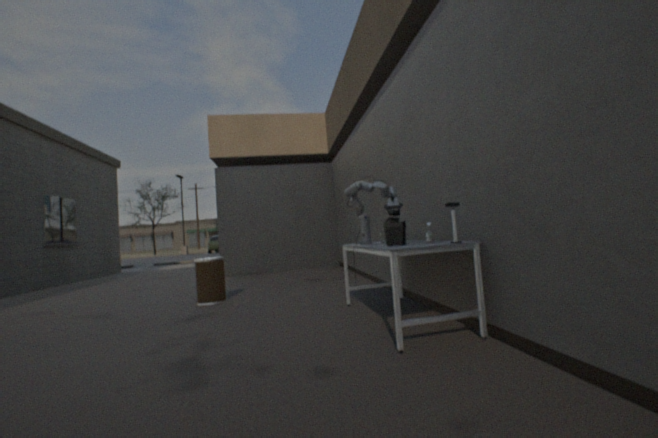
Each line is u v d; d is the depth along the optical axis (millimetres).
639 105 1269
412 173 3581
